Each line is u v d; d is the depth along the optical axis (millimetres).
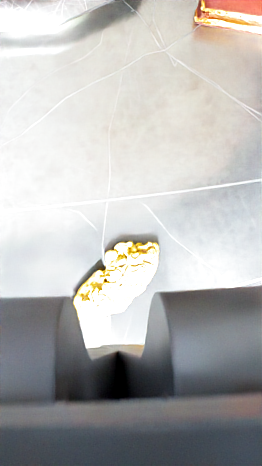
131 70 251
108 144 251
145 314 253
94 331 254
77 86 251
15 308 74
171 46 250
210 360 70
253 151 251
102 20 250
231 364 70
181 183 252
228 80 250
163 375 75
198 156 251
